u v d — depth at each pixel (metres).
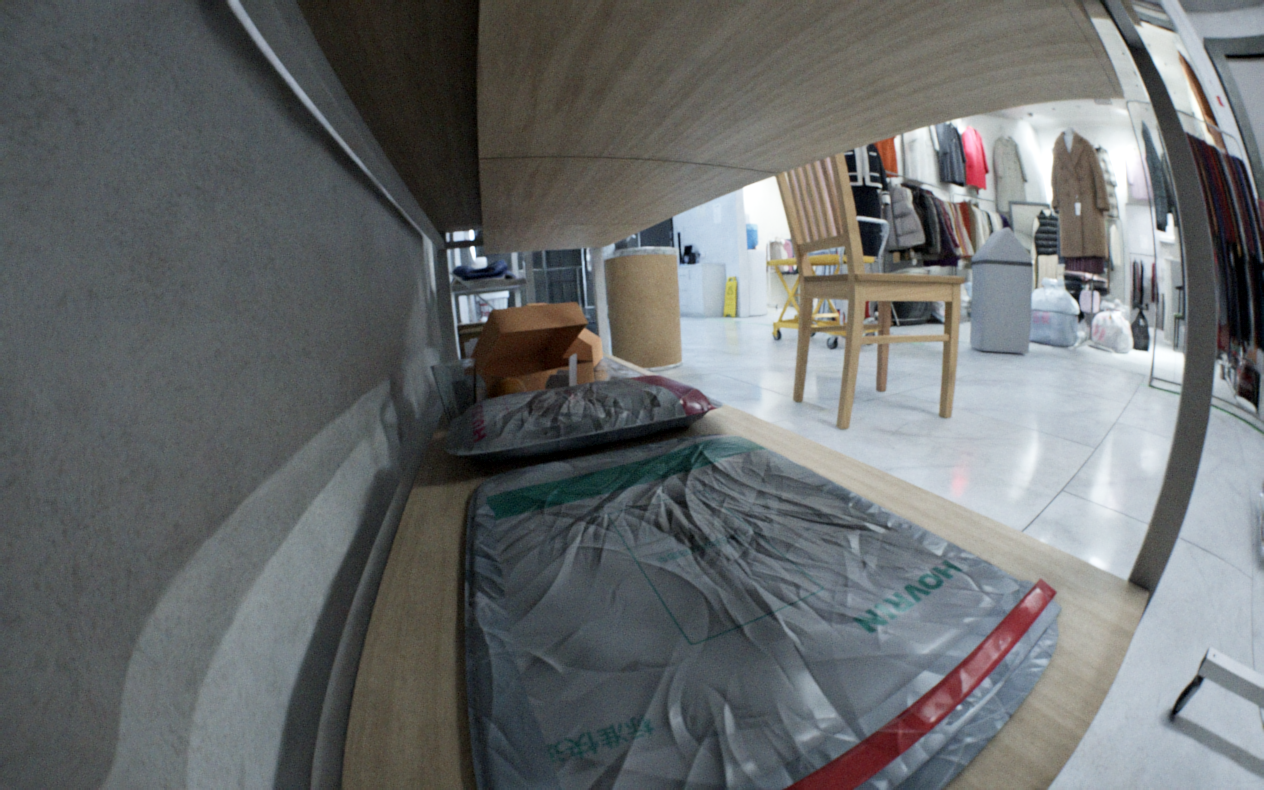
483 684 0.205
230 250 0.236
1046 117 3.873
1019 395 1.357
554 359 1.120
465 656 0.236
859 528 0.342
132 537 0.096
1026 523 0.589
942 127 4.173
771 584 0.287
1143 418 0.908
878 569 0.284
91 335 0.073
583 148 0.468
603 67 0.278
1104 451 0.770
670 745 0.167
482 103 0.311
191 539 0.157
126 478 0.103
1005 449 0.908
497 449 0.528
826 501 0.397
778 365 2.221
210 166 0.183
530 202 0.724
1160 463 0.606
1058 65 0.159
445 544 0.371
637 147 0.481
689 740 0.170
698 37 0.239
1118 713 0.158
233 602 0.184
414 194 0.871
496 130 0.377
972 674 0.170
